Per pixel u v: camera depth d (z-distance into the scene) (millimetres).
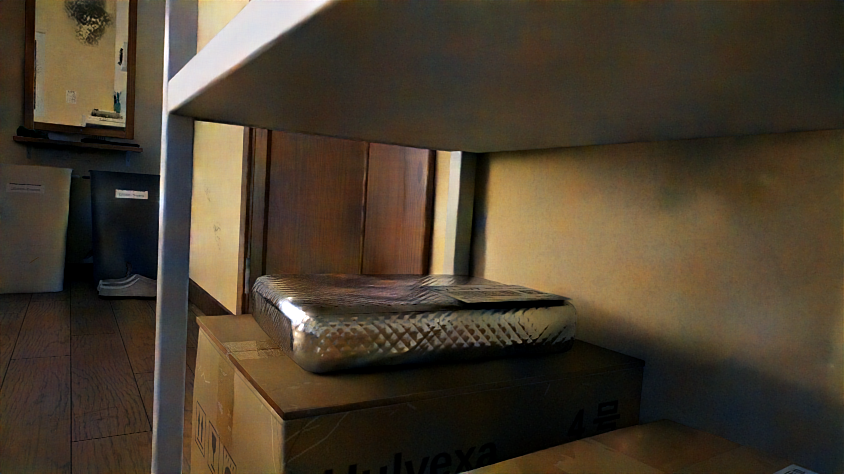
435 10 192
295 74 309
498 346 420
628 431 358
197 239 2255
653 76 263
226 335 452
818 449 384
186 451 985
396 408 338
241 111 467
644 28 197
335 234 1100
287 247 1340
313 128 553
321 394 332
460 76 288
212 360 449
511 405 386
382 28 216
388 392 342
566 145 558
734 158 436
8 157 2419
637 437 349
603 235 542
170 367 538
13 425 1043
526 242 633
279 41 245
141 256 2434
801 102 298
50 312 1942
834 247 378
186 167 529
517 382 387
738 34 197
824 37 194
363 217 1004
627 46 219
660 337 488
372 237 955
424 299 414
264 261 1503
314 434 312
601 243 544
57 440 995
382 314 376
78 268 2582
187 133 527
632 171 515
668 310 482
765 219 416
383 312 376
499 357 425
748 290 426
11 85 2401
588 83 286
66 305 2066
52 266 2272
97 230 2343
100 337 1670
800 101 295
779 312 407
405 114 426
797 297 397
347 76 306
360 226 1007
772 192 412
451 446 363
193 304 2229
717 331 445
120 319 1907
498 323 418
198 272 2227
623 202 523
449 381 371
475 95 336
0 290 2192
